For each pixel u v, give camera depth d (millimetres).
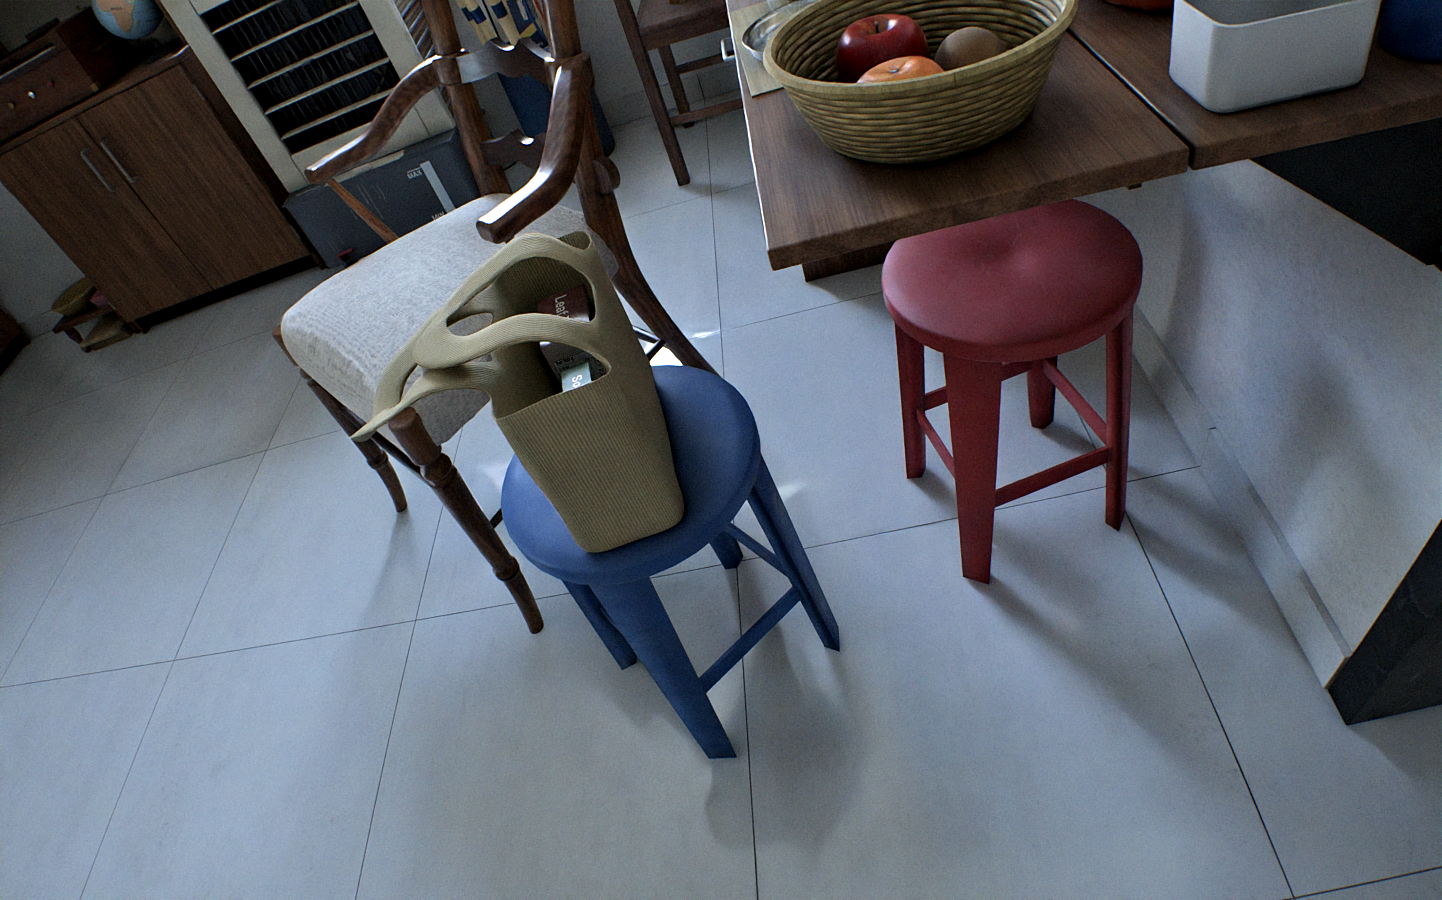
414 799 1161
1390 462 705
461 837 1099
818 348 1575
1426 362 627
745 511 1353
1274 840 802
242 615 1551
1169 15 584
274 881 1127
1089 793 901
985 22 578
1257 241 866
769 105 664
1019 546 1154
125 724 1441
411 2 2091
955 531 1204
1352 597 812
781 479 1377
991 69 447
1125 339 882
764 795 1021
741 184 2105
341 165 1312
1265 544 979
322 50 2046
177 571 1717
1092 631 1033
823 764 1026
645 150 2425
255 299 2597
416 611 1419
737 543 1261
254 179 2303
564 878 1019
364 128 2163
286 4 1950
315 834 1165
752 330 1673
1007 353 825
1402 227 563
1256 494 997
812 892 922
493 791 1135
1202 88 477
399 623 1412
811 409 1468
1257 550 1005
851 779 1002
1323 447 820
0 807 1387
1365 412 731
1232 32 436
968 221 501
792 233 521
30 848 1297
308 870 1125
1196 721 914
